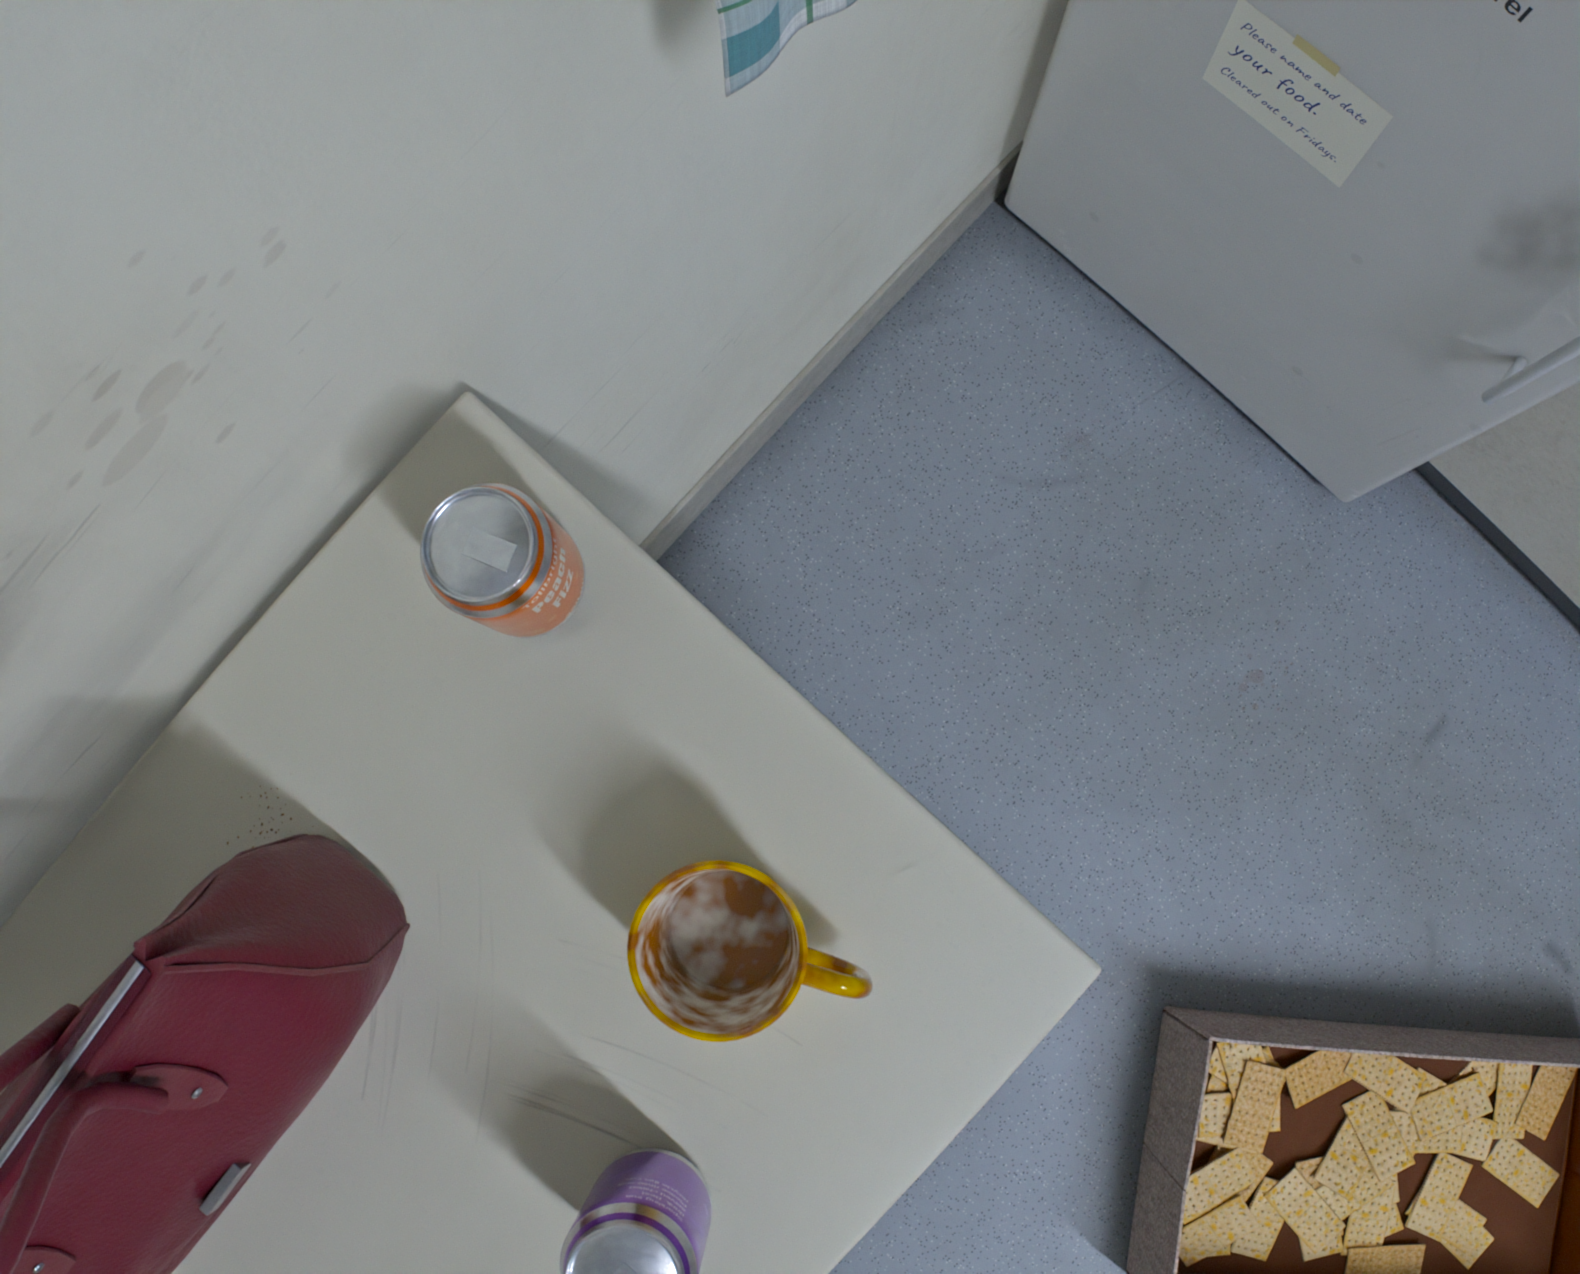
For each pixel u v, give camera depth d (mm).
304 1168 645
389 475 687
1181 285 1276
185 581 606
